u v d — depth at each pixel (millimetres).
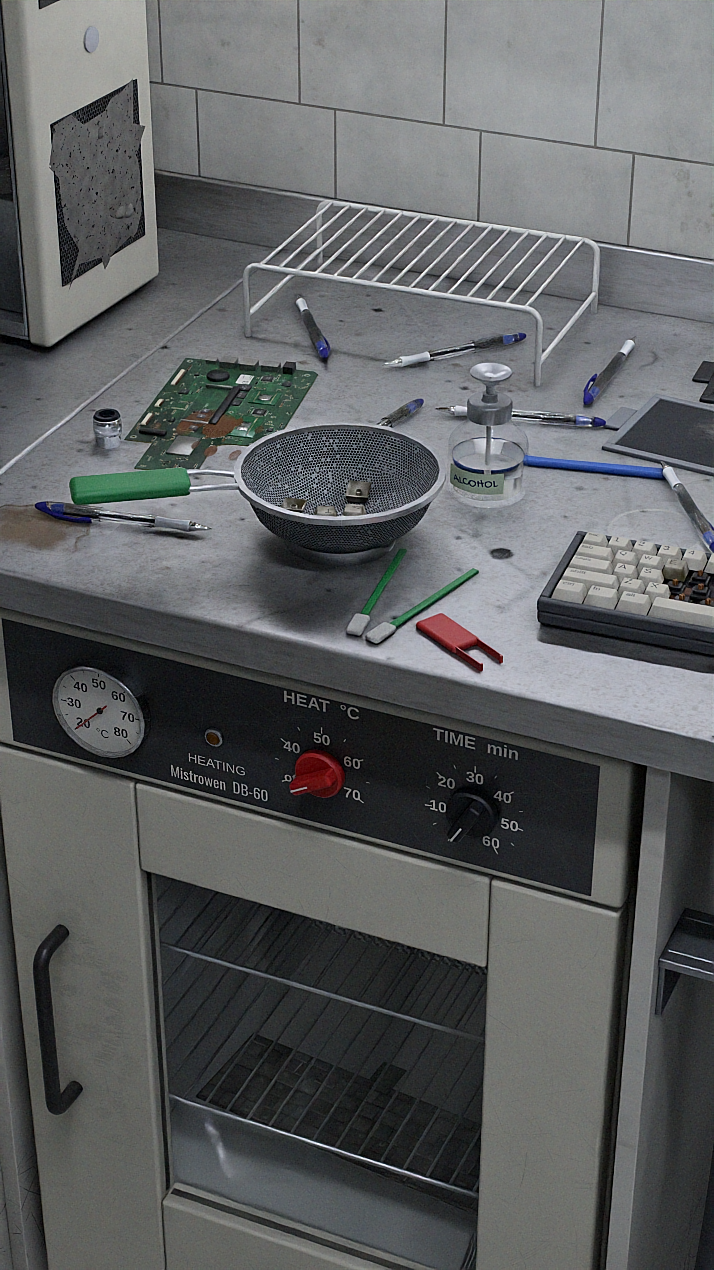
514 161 2103
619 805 1620
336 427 1778
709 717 1533
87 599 1681
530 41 2038
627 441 1881
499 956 1740
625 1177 1784
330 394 1964
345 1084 2328
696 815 1691
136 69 2039
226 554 1724
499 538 1745
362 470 1781
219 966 2333
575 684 1568
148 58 2211
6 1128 2084
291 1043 2387
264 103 2182
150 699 1760
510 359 2026
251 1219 2040
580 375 1997
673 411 1930
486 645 1601
